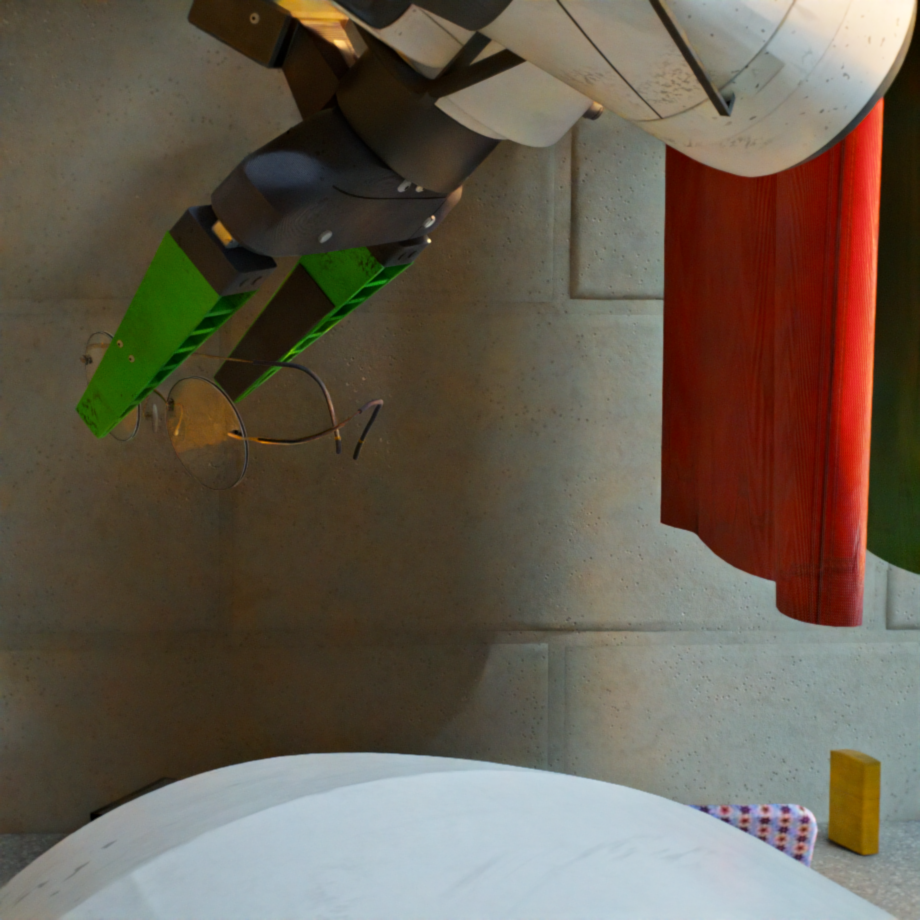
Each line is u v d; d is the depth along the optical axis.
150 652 1.200
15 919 0.161
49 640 1.197
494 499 1.207
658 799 0.161
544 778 0.158
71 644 1.198
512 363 1.201
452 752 1.220
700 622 1.225
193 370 1.185
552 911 0.123
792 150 0.592
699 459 1.016
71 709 1.198
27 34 1.160
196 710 1.205
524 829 0.141
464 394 1.200
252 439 0.714
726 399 0.917
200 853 0.147
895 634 1.239
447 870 0.133
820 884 0.143
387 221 0.735
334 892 0.133
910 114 0.880
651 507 1.215
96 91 1.166
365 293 0.815
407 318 1.194
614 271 1.200
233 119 1.174
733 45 0.555
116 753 1.203
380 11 0.652
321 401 1.193
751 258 0.876
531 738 1.223
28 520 1.186
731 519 0.917
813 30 0.562
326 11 0.738
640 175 1.196
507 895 0.127
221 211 0.684
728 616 1.226
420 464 1.202
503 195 1.190
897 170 0.899
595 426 1.208
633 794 0.159
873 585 1.233
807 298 0.766
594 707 1.225
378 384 1.195
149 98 1.169
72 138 1.167
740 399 0.896
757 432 0.880
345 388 1.194
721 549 0.940
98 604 1.194
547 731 1.226
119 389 0.739
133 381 0.733
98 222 1.173
